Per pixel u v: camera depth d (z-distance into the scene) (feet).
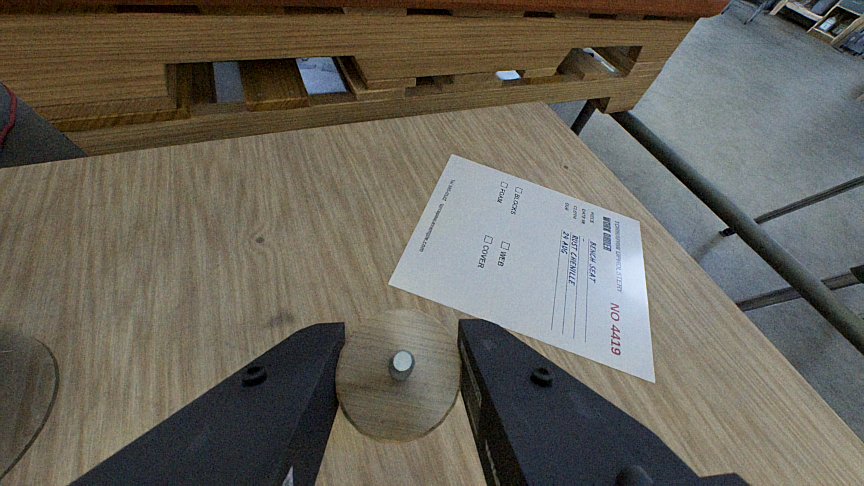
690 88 8.337
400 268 0.916
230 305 0.773
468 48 1.549
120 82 1.064
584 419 0.207
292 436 0.181
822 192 3.751
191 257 0.823
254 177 1.011
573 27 1.719
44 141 3.680
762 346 1.001
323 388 0.252
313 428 0.224
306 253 0.892
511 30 1.567
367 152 1.175
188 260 0.817
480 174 1.217
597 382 0.833
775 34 14.104
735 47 11.517
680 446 0.778
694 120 7.254
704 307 1.049
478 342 0.308
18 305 0.686
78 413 0.603
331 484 0.615
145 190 0.911
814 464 0.812
